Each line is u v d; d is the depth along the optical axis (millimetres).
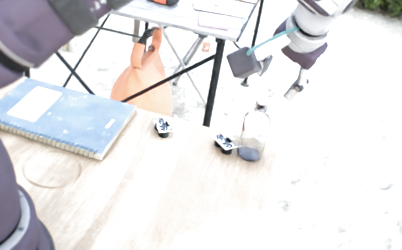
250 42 3146
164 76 1754
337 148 2103
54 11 238
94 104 739
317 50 471
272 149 716
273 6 4011
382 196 1807
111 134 672
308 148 2073
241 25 1212
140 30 3058
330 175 1905
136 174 616
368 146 2153
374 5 4488
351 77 2874
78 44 2726
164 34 2147
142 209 557
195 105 2282
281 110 2359
